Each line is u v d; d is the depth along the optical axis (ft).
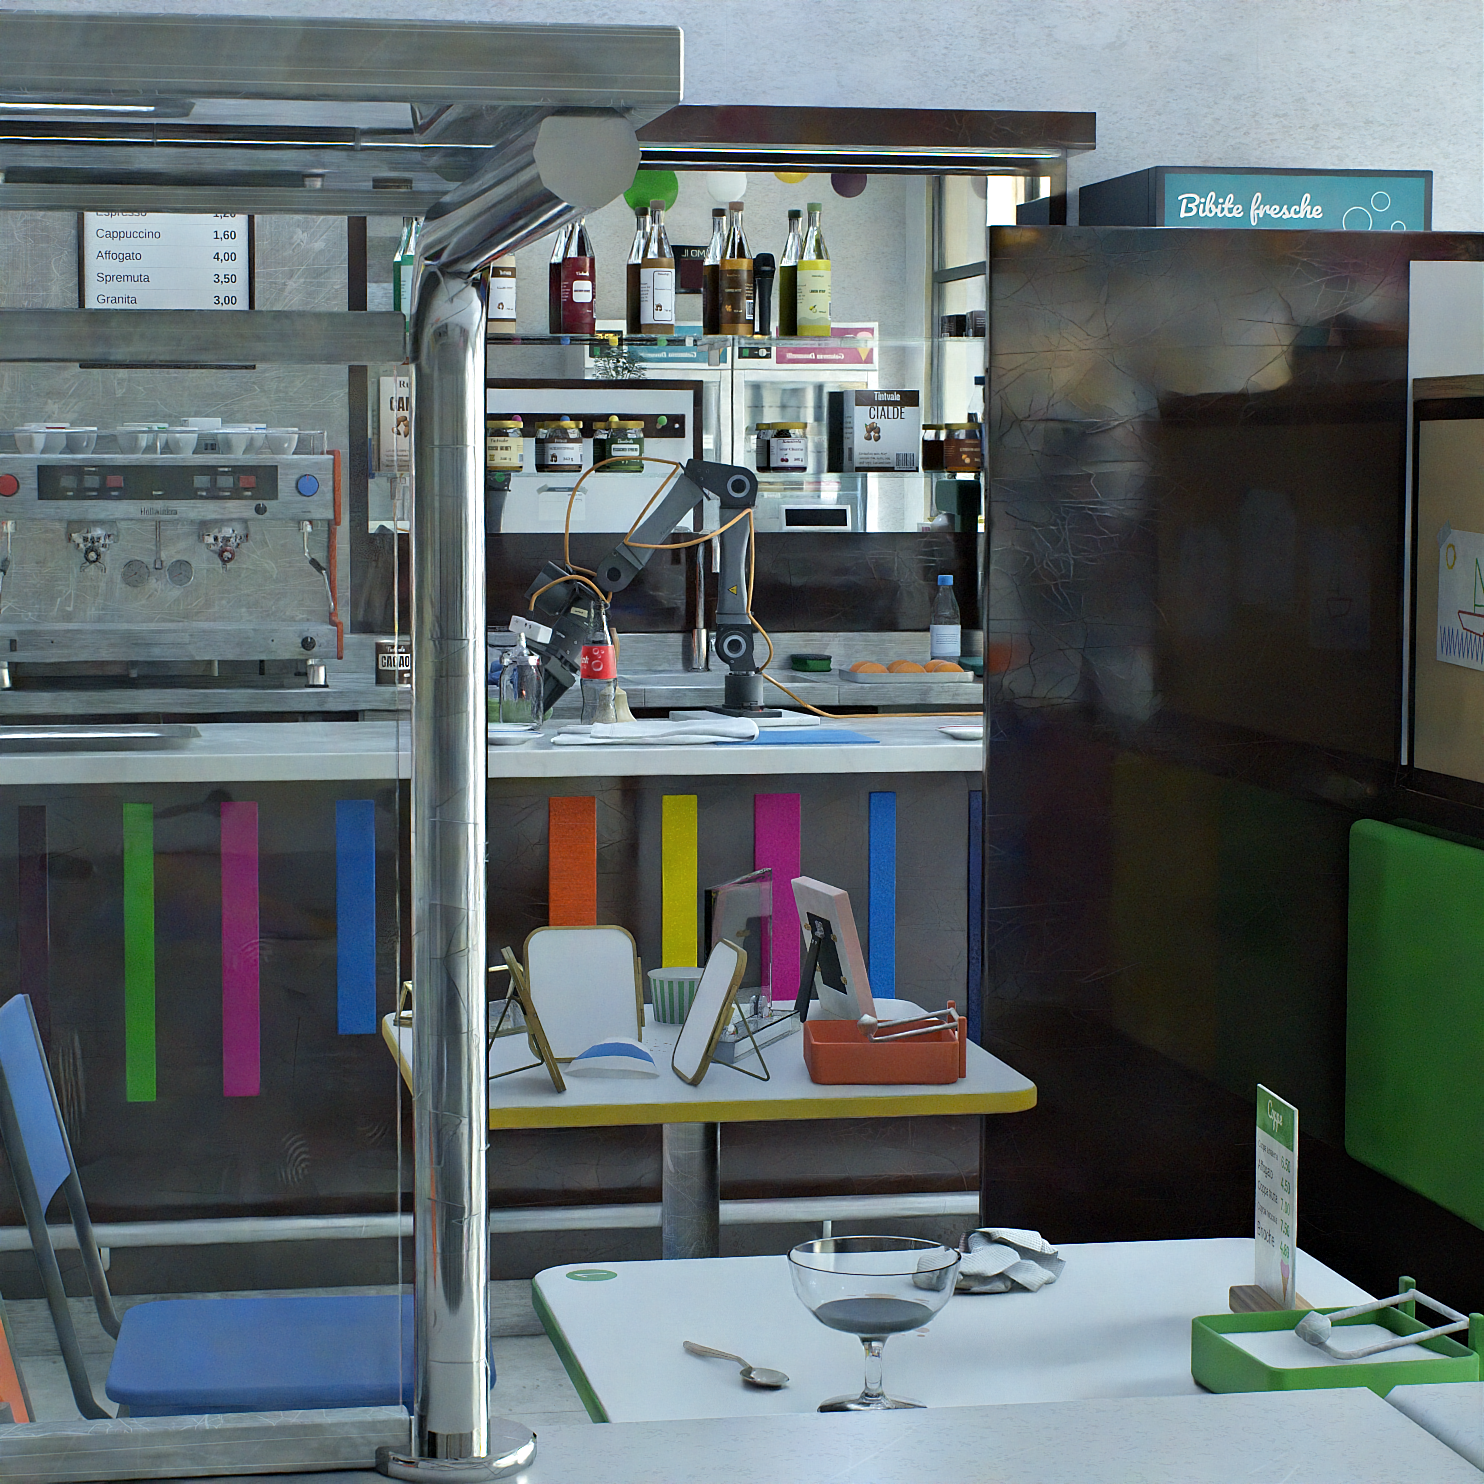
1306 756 13.334
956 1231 18.121
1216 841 13.296
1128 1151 13.328
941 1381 7.574
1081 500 13.099
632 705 23.074
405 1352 11.624
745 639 18.914
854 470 24.612
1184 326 13.118
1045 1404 2.867
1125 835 13.230
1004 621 13.081
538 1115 10.819
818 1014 12.618
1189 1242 8.931
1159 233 13.073
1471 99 25.799
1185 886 13.287
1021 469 13.048
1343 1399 2.884
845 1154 17.983
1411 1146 12.704
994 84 25.152
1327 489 13.267
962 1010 18.035
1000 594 13.071
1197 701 13.240
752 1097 10.963
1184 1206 13.385
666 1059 11.659
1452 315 13.297
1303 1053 13.424
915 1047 11.168
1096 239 13.032
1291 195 23.632
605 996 11.643
